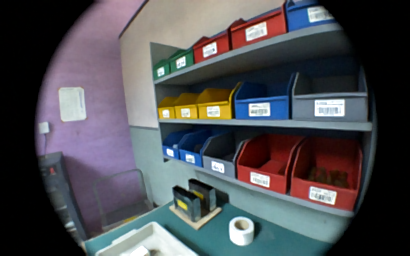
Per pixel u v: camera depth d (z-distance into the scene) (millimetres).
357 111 200
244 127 577
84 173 1289
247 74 530
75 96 1202
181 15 723
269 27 273
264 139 494
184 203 586
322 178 326
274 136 486
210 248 461
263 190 348
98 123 1361
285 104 280
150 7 921
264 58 373
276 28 264
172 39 807
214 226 560
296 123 274
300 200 288
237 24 345
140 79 1182
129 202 1610
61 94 1118
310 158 420
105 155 1421
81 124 1257
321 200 258
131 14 1468
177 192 621
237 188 663
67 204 852
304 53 332
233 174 405
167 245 475
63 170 913
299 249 408
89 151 1316
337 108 220
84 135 1280
